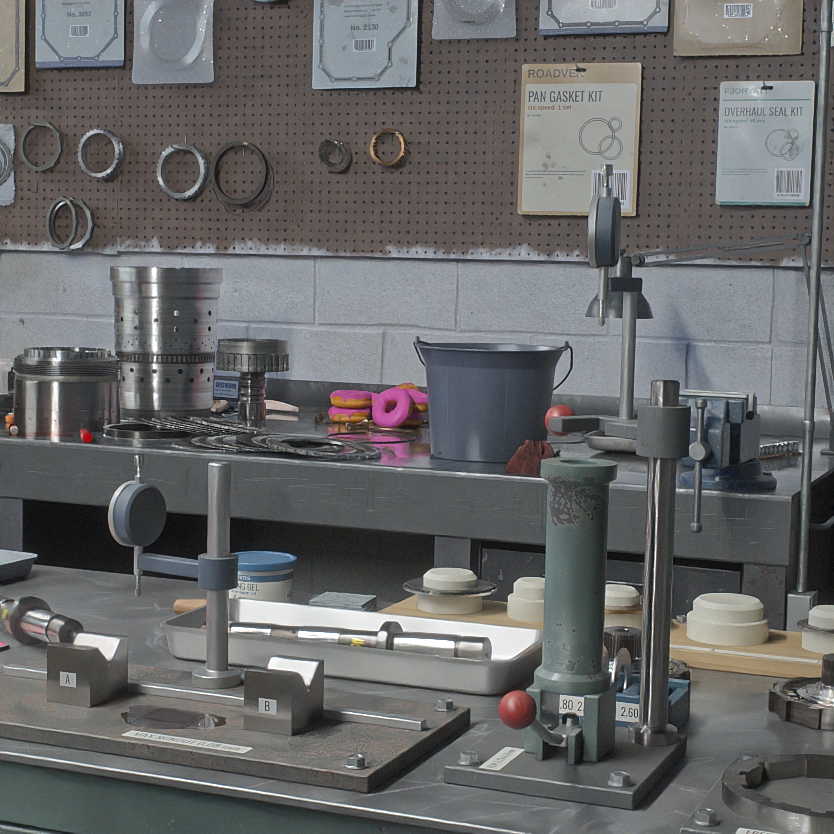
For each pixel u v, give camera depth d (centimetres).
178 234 464.0
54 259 483.4
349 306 449.5
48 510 384.2
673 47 405.5
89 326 480.5
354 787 126.9
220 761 131.1
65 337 483.9
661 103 411.1
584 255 421.1
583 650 131.4
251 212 455.1
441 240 435.1
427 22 432.2
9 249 485.2
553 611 131.9
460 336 438.4
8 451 362.9
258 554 197.6
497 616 182.8
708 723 148.5
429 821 121.4
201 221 461.0
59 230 478.3
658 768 130.6
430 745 138.0
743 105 401.1
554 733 129.3
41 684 150.9
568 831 119.2
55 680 144.6
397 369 445.7
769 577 303.6
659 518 135.2
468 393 337.8
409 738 136.6
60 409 376.5
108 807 133.1
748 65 405.6
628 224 416.8
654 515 135.3
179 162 462.3
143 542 155.8
